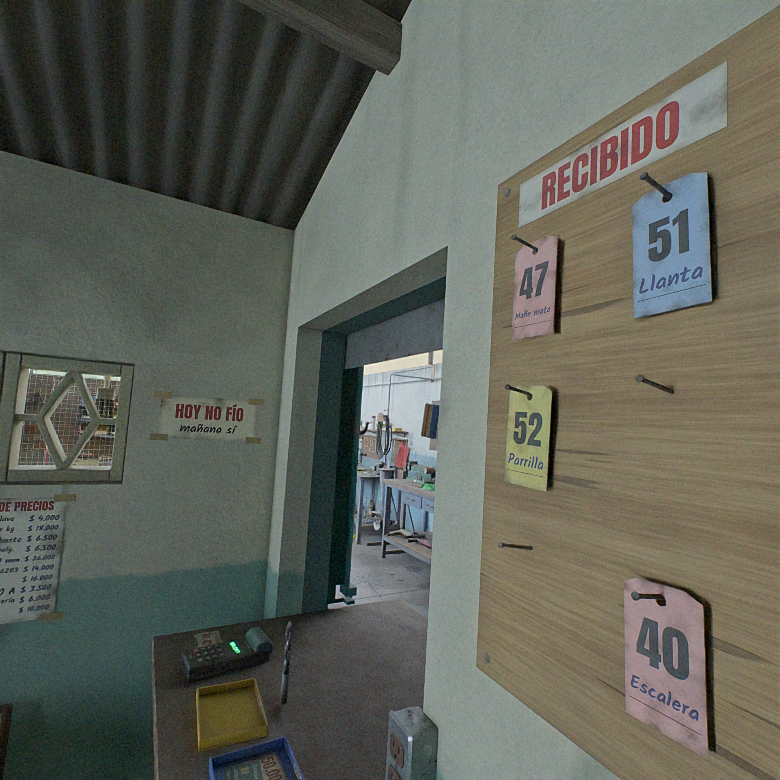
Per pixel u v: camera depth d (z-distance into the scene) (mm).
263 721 780
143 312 1187
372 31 806
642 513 341
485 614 479
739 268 299
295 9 745
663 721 305
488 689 493
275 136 1081
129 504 1156
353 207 978
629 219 373
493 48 589
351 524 1333
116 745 1124
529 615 427
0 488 1032
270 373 1347
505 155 549
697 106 332
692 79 338
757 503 279
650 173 360
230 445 1284
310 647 1060
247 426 1308
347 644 1086
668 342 336
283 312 1374
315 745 741
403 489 4790
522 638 432
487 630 475
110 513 1135
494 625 466
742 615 280
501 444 481
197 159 1135
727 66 317
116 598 1135
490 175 571
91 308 1131
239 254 1315
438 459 614
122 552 1145
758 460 280
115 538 1139
